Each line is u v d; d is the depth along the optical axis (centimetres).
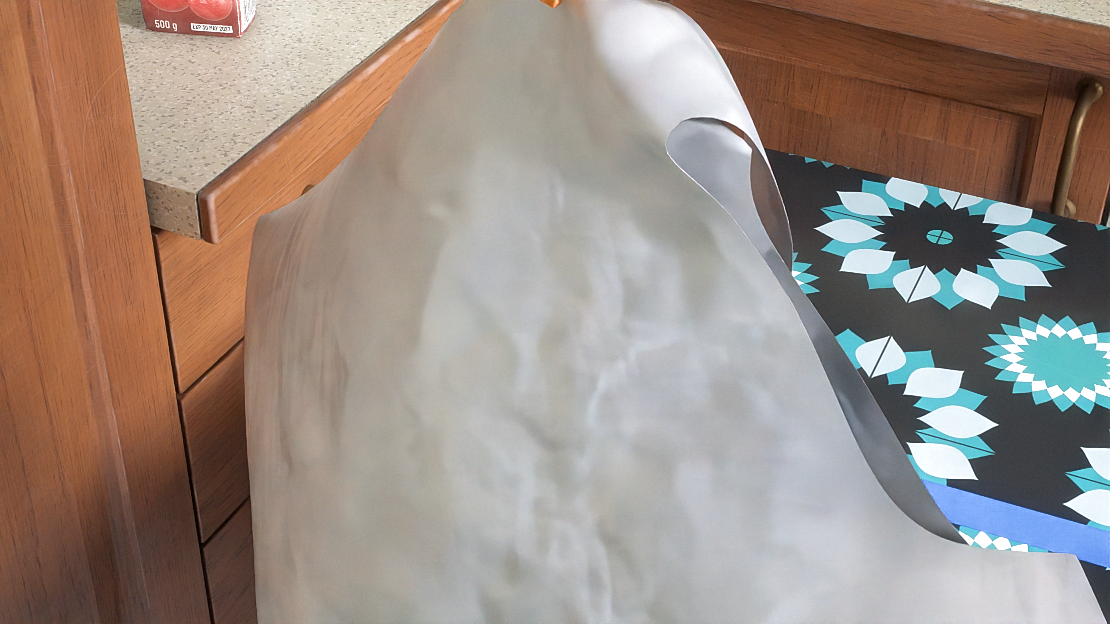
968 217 127.2
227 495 126.3
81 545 111.0
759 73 145.9
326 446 67.7
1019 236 125.2
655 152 52.3
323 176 126.5
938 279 120.6
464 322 60.1
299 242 70.8
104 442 111.0
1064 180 132.7
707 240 54.4
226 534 127.7
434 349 61.3
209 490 123.7
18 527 104.4
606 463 59.1
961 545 56.9
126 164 104.2
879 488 56.4
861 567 56.8
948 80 137.7
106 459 111.9
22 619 107.3
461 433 61.8
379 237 62.0
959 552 56.8
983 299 118.7
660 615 59.6
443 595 64.8
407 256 60.8
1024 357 113.3
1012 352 113.7
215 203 105.7
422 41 124.8
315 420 68.4
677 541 58.7
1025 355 113.5
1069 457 105.1
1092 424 107.7
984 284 120.1
